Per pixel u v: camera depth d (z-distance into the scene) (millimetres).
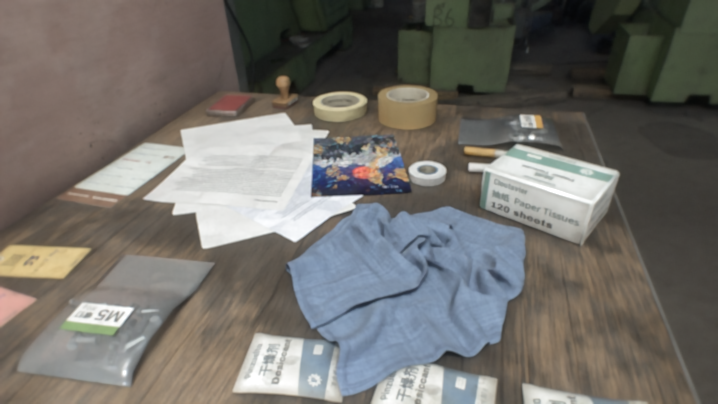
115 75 776
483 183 595
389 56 4443
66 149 701
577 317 450
